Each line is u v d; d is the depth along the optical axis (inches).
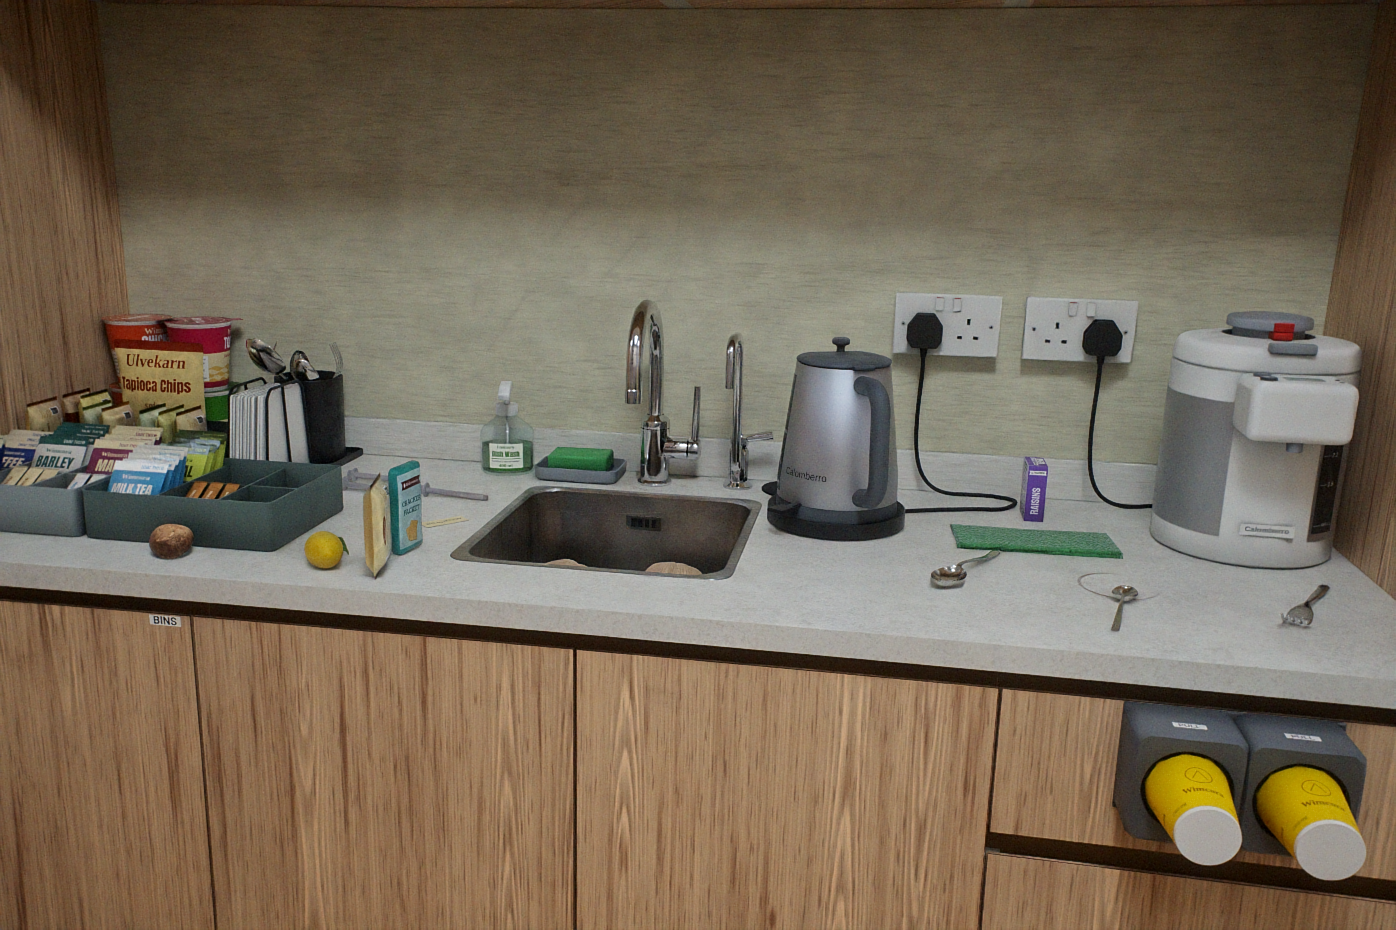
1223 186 62.88
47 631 55.10
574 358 71.17
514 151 68.77
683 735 50.91
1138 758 45.00
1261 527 56.16
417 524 56.67
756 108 65.90
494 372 72.25
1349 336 60.17
